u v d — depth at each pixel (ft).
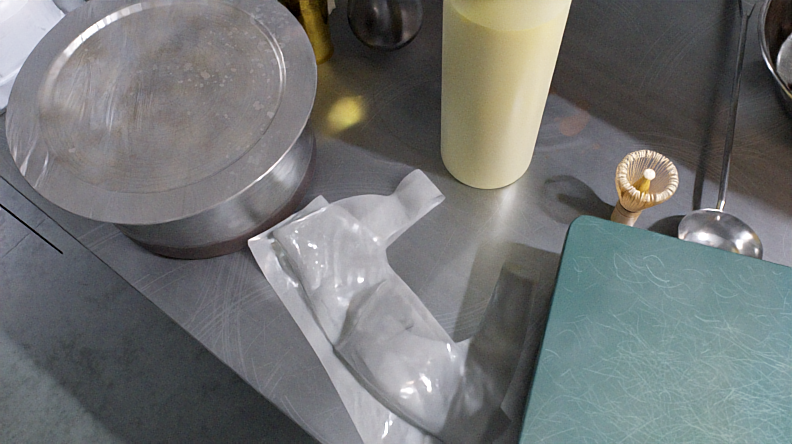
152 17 2.365
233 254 2.490
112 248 2.512
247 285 2.433
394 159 2.660
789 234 2.473
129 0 2.378
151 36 2.325
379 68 2.867
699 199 2.548
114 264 2.482
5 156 2.710
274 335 2.346
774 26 2.772
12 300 5.426
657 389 1.846
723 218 2.419
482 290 2.403
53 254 5.603
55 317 5.352
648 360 1.883
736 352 1.887
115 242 2.523
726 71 2.817
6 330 5.312
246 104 2.185
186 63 2.267
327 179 2.626
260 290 2.423
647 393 1.842
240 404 5.008
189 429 4.935
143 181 2.063
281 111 2.147
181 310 2.395
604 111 2.740
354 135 2.716
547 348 1.905
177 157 2.099
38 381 5.122
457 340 2.322
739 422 1.802
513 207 2.551
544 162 2.637
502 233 2.503
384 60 2.886
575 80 2.814
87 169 2.086
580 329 1.928
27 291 5.458
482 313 2.364
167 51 2.293
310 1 2.532
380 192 2.594
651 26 2.936
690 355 1.886
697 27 2.928
